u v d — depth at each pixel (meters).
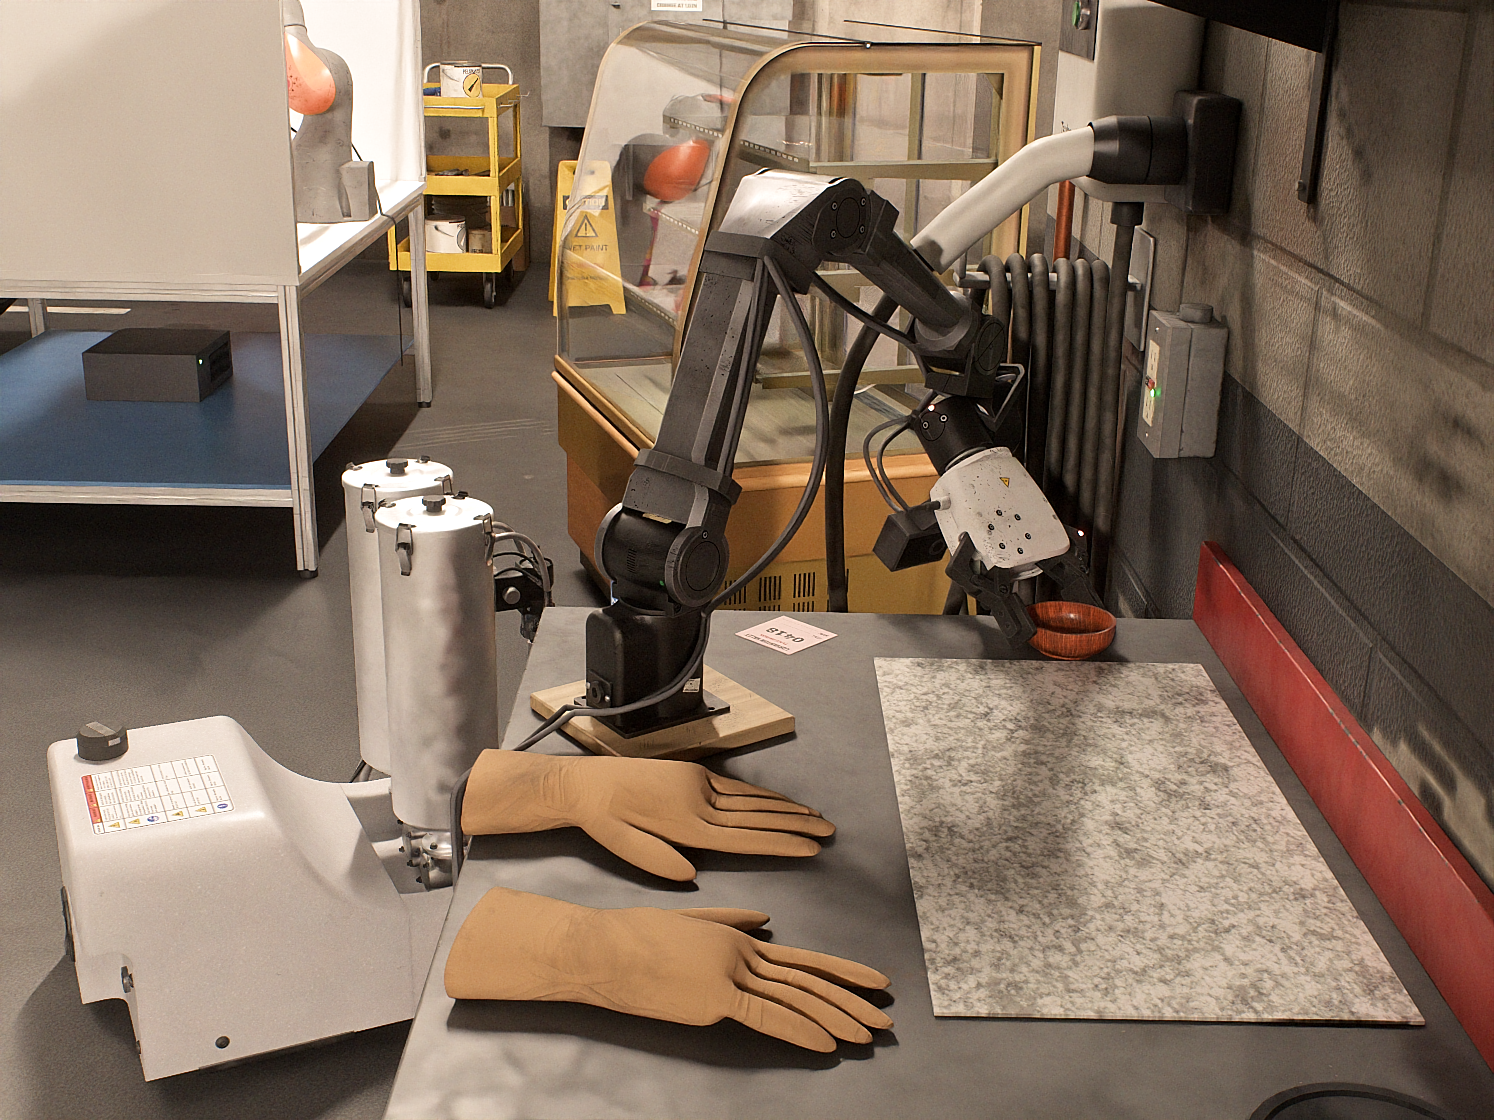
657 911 0.986
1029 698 1.373
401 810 2.403
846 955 1.021
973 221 1.535
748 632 1.500
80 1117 2.228
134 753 2.413
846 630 1.511
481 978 0.956
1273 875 1.115
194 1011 2.256
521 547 2.645
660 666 1.278
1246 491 1.450
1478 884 0.966
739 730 1.281
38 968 2.547
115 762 2.386
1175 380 1.515
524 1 7.912
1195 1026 0.960
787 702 1.364
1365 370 1.178
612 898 1.077
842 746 1.290
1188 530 1.632
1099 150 1.510
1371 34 1.179
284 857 2.249
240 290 3.897
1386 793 1.082
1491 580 0.974
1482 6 1.001
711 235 1.277
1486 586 0.980
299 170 4.586
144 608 3.923
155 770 2.365
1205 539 1.575
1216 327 1.503
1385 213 1.147
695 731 1.278
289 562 4.234
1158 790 1.225
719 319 1.258
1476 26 1.009
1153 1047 0.941
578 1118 0.874
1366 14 1.190
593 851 1.132
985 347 1.509
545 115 7.708
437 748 2.347
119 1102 2.258
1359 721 1.176
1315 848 1.150
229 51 3.707
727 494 1.247
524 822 1.138
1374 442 1.158
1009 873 1.110
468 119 8.090
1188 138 1.500
